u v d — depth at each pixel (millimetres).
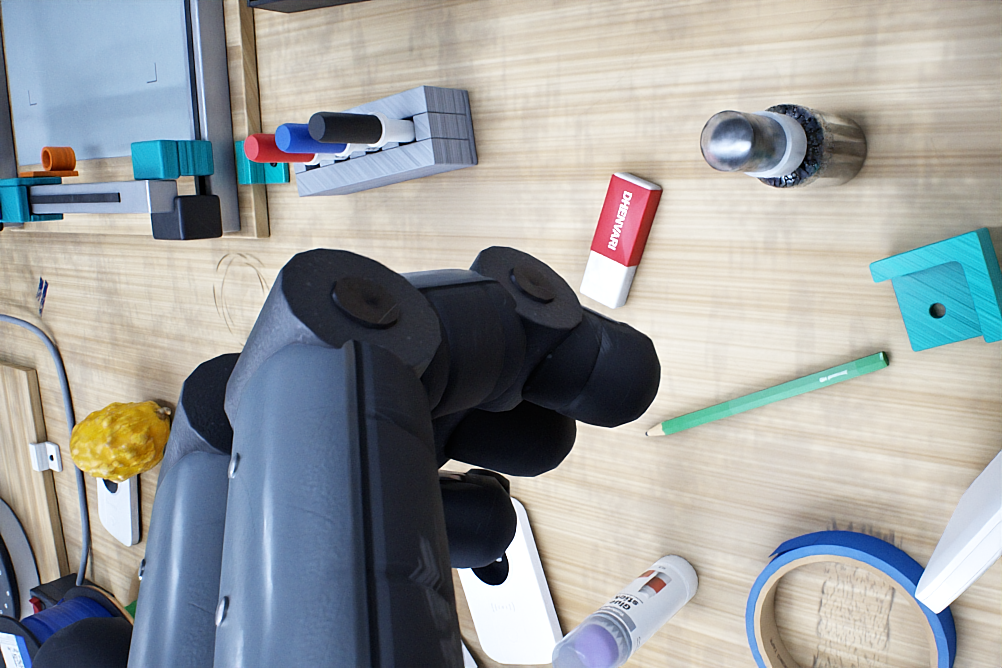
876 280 306
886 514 350
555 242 419
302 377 69
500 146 428
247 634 53
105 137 611
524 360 100
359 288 79
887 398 341
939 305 323
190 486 82
